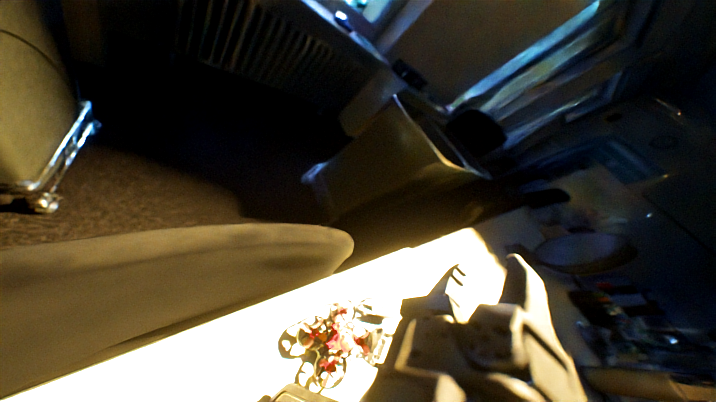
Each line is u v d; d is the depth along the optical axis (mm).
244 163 1265
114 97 1041
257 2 1197
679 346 1205
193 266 208
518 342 76
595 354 848
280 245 253
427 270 528
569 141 5225
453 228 869
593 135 4951
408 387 70
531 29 2033
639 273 4502
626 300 3552
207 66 1526
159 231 191
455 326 99
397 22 1744
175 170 1002
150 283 200
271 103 1818
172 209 897
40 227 656
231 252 221
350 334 282
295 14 1379
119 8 1130
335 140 2088
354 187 1072
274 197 1244
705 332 1315
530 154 5742
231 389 211
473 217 828
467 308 531
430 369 81
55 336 188
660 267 4322
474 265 695
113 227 754
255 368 230
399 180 886
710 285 3843
